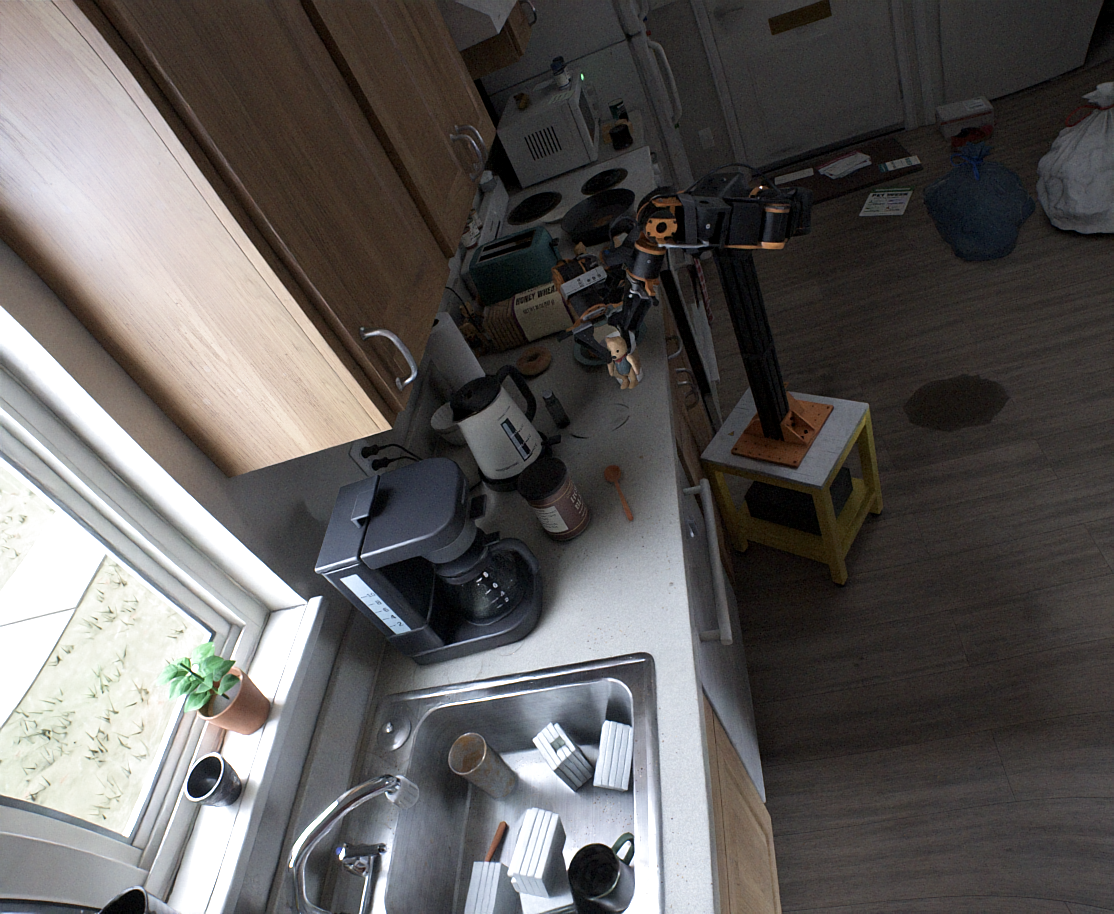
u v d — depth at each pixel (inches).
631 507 54.10
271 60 36.36
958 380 96.67
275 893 38.14
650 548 50.54
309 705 46.14
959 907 56.20
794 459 73.50
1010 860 57.03
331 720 46.56
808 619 81.03
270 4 37.75
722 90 148.55
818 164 154.47
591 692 45.58
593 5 107.57
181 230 32.43
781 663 78.61
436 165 55.70
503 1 75.10
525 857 37.76
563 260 52.65
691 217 46.27
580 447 61.58
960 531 80.92
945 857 58.96
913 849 60.46
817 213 141.20
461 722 49.33
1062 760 60.41
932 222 124.38
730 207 46.40
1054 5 134.87
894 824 62.63
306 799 42.41
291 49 38.58
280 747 41.21
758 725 74.76
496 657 49.13
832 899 60.30
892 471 90.71
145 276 34.24
